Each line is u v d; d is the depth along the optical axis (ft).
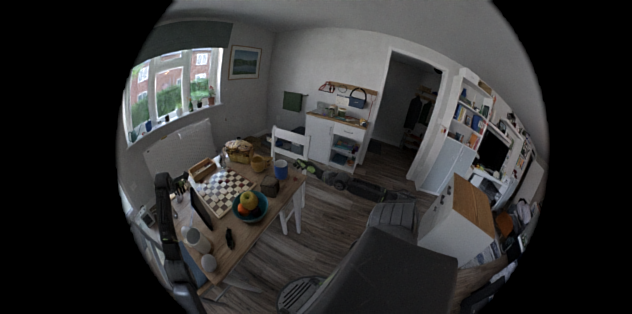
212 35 2.677
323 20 4.568
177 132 2.909
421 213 5.122
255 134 8.560
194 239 0.822
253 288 1.444
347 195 5.737
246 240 1.297
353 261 0.352
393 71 9.550
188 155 3.690
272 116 8.955
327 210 4.857
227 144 2.400
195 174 1.842
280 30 5.962
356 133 6.096
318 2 2.908
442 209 2.893
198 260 0.676
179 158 3.202
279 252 3.041
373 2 2.423
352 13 3.528
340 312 0.182
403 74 9.352
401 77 9.525
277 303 1.308
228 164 2.474
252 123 8.000
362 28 4.853
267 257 2.782
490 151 4.162
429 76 8.526
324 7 3.284
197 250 0.717
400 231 0.541
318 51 6.231
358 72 6.140
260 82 7.334
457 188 2.857
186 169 3.632
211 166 2.110
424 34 3.259
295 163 2.157
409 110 10.184
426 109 9.622
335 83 6.698
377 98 6.387
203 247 0.793
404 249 0.388
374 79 6.037
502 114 3.309
